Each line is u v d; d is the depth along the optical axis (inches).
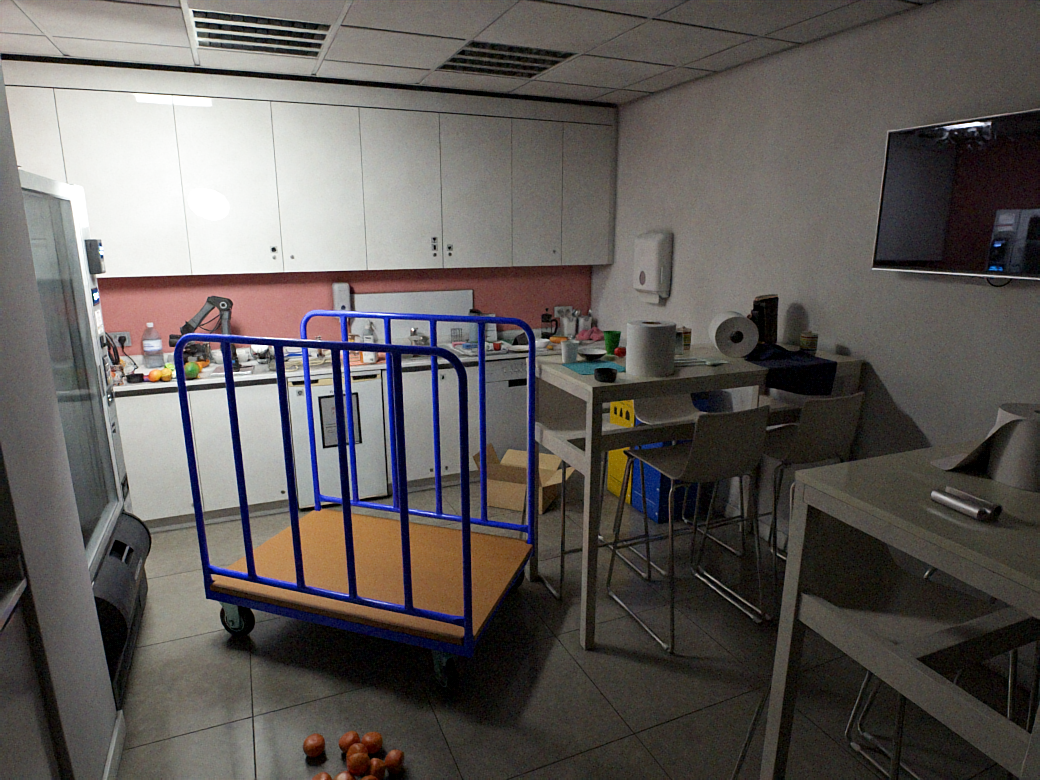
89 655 73.59
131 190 133.27
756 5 96.83
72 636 68.23
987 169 86.31
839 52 110.09
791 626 60.75
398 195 155.63
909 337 103.71
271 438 145.79
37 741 57.60
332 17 102.37
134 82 129.53
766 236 130.02
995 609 61.91
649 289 161.24
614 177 178.30
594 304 196.54
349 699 90.64
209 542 137.19
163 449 137.09
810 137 117.61
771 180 127.29
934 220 93.86
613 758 80.25
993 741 43.39
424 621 91.90
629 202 173.87
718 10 99.24
